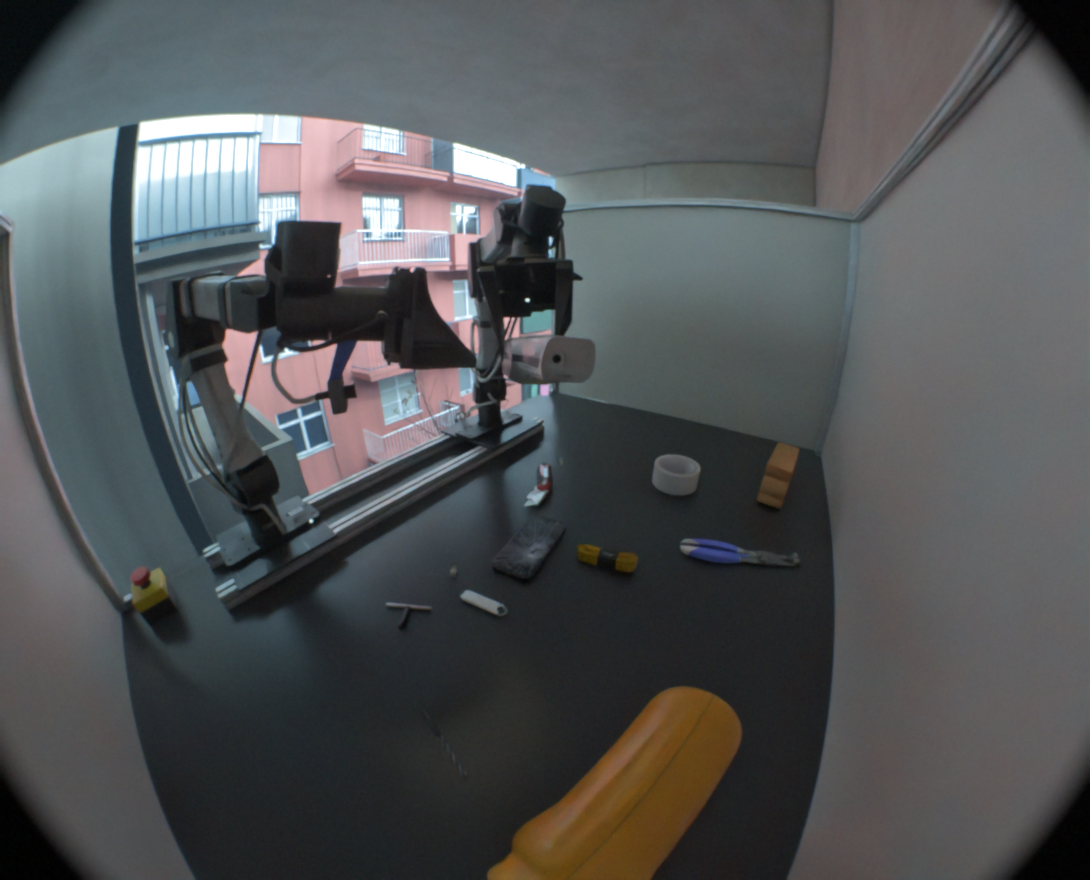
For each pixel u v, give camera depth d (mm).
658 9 893
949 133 140
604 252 1081
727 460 872
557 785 258
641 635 431
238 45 653
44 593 126
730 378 1002
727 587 495
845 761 186
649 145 2807
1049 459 79
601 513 686
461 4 884
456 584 518
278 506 616
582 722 324
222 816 144
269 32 675
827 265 727
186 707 242
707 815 210
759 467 834
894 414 383
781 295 833
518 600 493
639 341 1129
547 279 450
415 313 339
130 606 337
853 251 658
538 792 251
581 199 4034
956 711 93
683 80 1540
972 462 174
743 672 359
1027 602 72
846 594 396
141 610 314
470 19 1012
